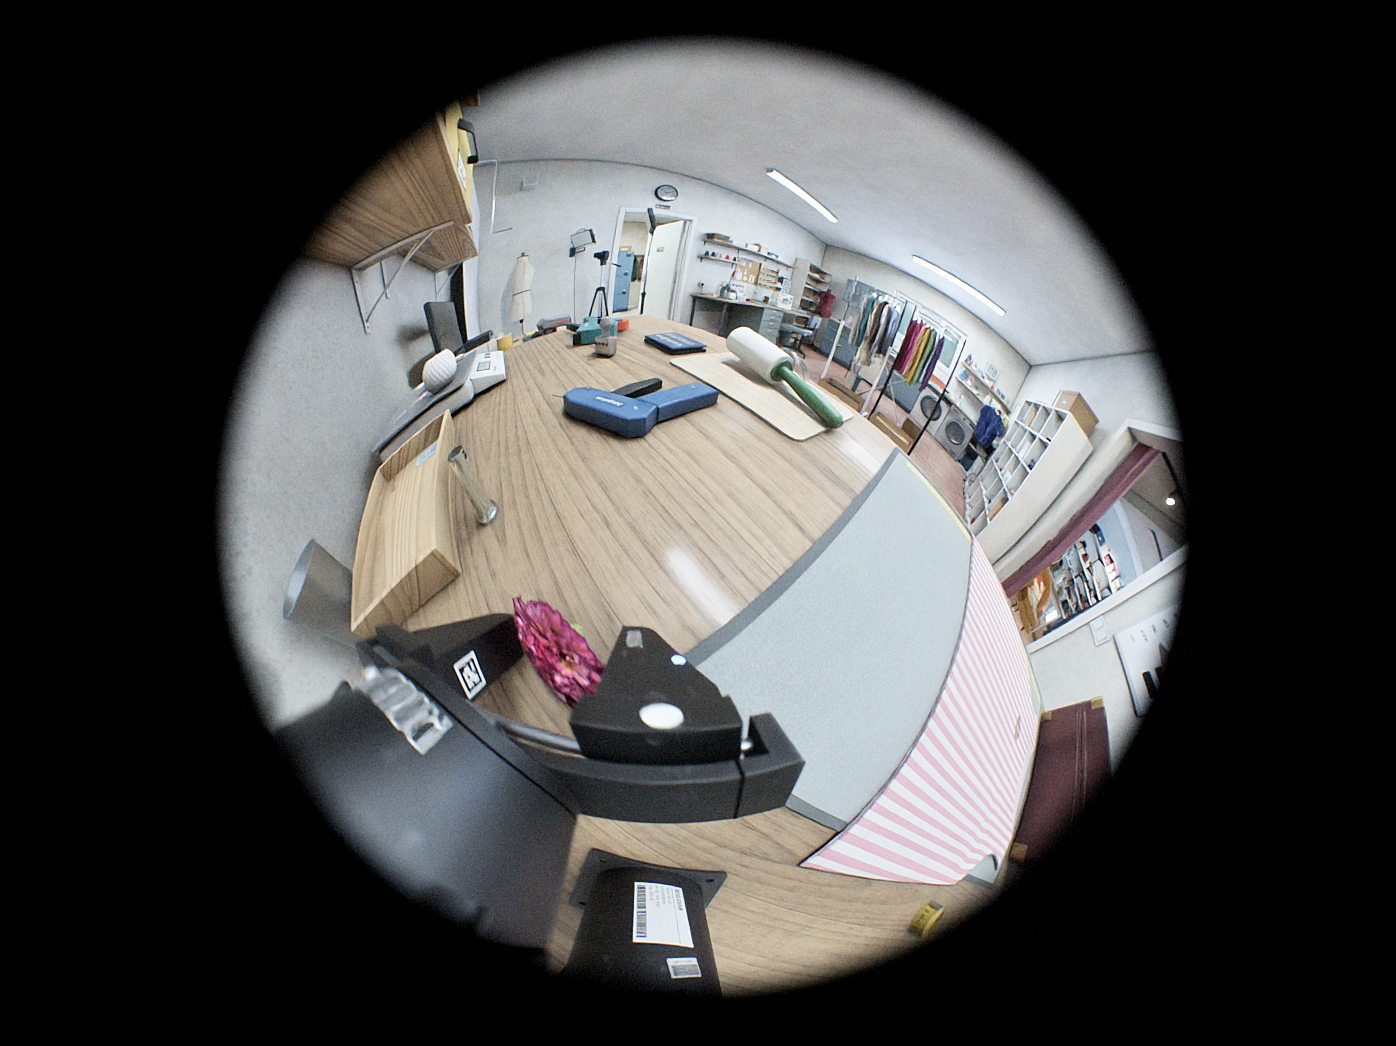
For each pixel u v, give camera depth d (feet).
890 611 0.536
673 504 0.659
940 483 6.833
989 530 3.712
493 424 0.786
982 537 3.999
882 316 3.987
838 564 0.607
